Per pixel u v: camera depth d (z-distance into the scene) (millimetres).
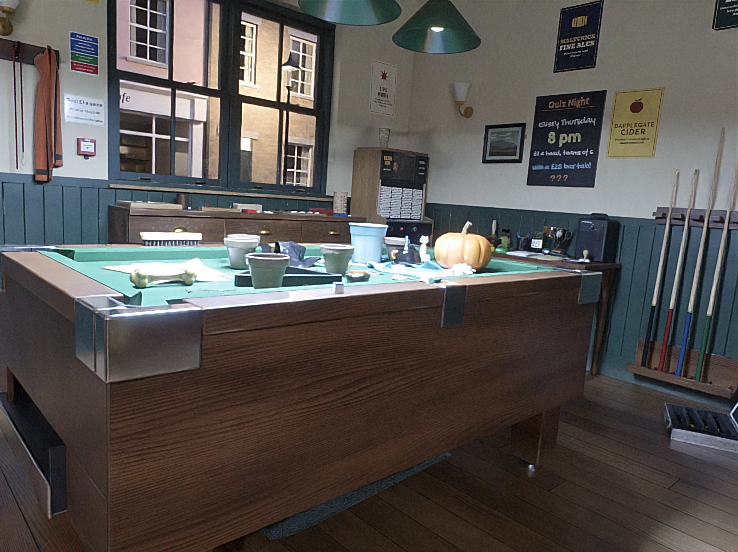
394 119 4680
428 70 4598
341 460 1362
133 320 944
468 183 4360
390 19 1902
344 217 4009
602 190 3579
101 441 999
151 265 1752
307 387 1248
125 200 3297
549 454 2235
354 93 4342
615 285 3552
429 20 1969
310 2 1852
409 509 1882
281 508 1255
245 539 1657
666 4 3241
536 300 1883
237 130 3824
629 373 3509
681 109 3212
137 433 993
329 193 4390
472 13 4245
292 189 4214
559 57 3743
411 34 2190
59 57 2946
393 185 4354
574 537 1788
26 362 1441
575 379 2194
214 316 1048
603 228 3397
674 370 3301
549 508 1952
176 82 3487
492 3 4110
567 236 3776
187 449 1067
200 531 1117
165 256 1938
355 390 1355
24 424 1546
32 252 1605
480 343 1694
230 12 3677
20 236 2959
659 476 2254
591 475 2220
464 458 2289
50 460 1173
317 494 1325
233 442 1136
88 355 995
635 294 3462
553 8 3758
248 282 1520
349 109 4334
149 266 1722
